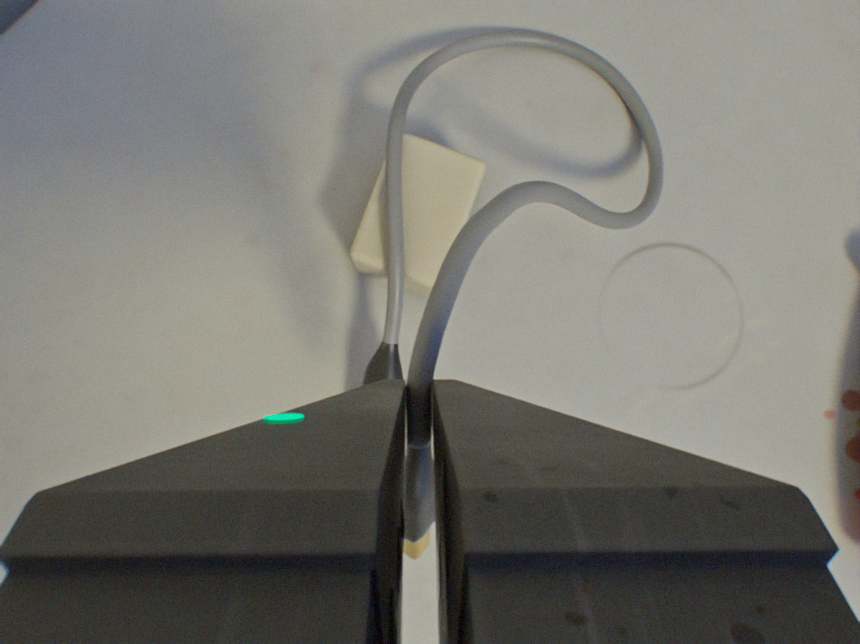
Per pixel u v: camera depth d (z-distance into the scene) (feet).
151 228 0.786
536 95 0.820
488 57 0.824
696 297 0.794
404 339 0.778
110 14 0.817
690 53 0.832
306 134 0.805
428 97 0.815
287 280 0.783
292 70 0.815
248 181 0.796
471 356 0.778
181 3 0.821
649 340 0.786
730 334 0.790
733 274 0.799
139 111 0.803
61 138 0.796
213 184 0.794
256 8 0.823
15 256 0.777
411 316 0.782
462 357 0.778
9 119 0.797
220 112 0.805
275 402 0.765
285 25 0.821
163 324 0.772
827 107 0.828
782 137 0.822
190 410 0.761
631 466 0.165
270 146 0.802
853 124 0.827
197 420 0.760
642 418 0.775
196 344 0.771
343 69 0.817
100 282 0.776
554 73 0.824
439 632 0.301
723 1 0.842
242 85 0.810
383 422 0.242
